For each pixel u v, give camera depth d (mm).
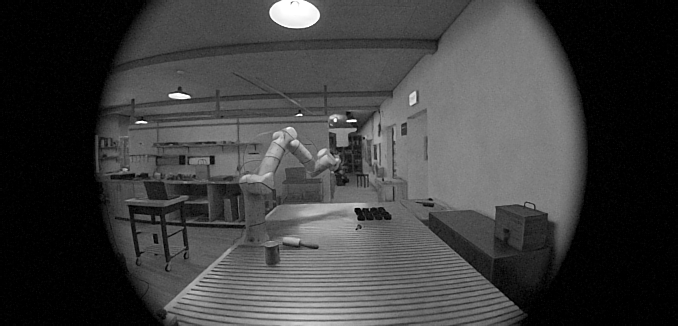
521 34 1297
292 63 3390
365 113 8292
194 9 1845
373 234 1462
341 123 11218
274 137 1541
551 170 1143
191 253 2869
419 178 4528
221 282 893
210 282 890
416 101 3444
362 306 760
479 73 1851
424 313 698
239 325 646
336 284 904
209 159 4470
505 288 1065
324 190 4626
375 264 1065
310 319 694
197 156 4558
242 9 1953
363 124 11776
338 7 2018
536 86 1231
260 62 3287
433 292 812
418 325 644
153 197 2428
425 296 795
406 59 3307
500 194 1627
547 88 1141
